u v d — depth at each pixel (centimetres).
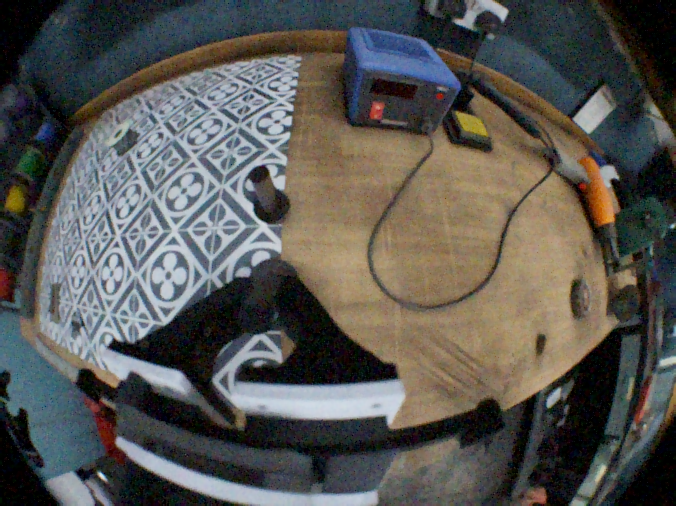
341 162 23.5
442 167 24.8
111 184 20.8
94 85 19.0
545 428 66.9
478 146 25.9
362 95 19.9
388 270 20.6
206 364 7.9
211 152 22.9
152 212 20.2
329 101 26.6
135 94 27.4
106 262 17.9
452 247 21.8
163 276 18.5
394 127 26.0
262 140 23.7
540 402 73.0
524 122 15.3
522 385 17.9
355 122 23.9
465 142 25.6
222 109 25.2
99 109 25.3
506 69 29.4
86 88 17.8
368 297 19.8
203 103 25.6
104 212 19.6
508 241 22.8
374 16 24.5
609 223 21.0
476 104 31.0
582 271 23.3
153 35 17.6
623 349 28.4
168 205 20.6
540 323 20.2
